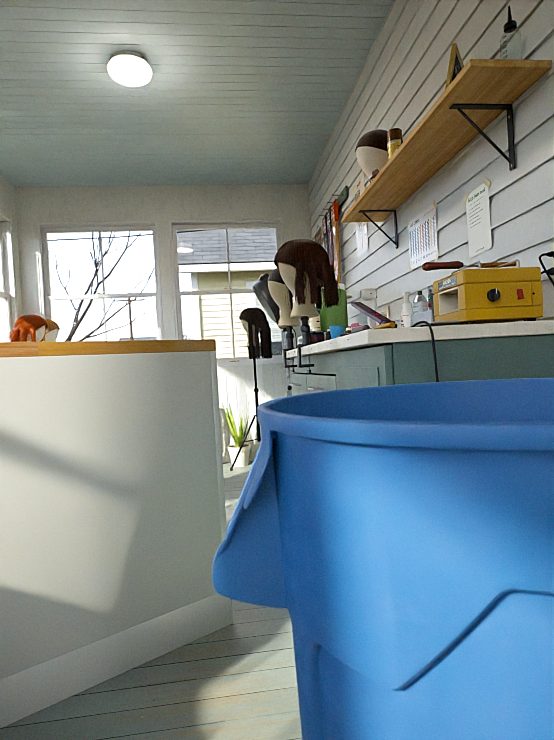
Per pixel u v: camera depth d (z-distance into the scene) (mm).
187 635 1469
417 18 1969
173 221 4195
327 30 2351
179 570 1458
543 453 341
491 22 1467
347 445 425
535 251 1332
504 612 371
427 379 1084
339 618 452
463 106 1370
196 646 1451
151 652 1397
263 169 3960
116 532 1343
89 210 4107
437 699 402
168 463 1445
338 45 2466
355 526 426
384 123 2399
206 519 1520
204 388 1528
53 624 1237
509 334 1096
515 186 1403
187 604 1472
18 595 1189
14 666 1180
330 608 461
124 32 2284
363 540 421
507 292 1153
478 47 1548
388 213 2346
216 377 1557
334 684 493
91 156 3549
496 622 374
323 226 3584
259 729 1106
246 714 1156
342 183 3231
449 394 916
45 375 1240
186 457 1482
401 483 391
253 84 2762
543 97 1263
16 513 1191
